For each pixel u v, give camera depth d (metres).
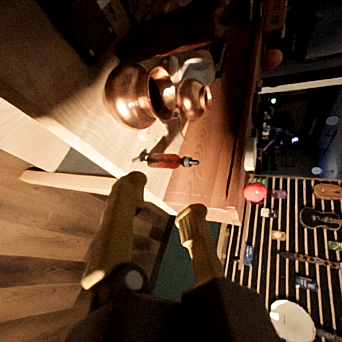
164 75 0.311
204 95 0.493
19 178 0.988
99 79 0.309
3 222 0.948
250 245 2.031
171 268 2.213
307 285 1.656
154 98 0.371
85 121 0.292
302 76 2.698
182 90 0.469
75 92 0.273
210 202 0.468
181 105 0.483
